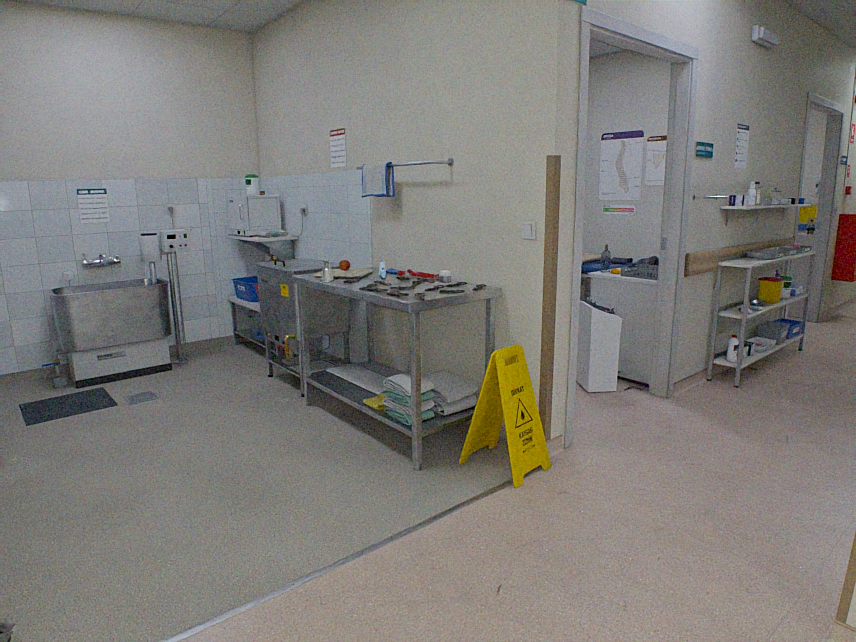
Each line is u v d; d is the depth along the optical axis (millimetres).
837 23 4405
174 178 4559
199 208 4733
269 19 4402
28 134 3866
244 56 4755
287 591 1889
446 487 2572
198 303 4860
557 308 2719
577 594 1855
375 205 3681
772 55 3908
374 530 2244
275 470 2747
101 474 2699
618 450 2907
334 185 4033
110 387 3970
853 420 3189
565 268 2708
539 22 2468
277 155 4696
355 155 3777
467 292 2754
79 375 3945
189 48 4461
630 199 5733
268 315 3954
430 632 1702
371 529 2251
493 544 2141
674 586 1874
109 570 1984
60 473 2704
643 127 5499
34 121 3875
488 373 2614
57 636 1660
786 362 4328
